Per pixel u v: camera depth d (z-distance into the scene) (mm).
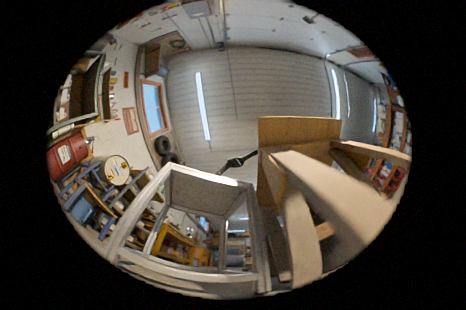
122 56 843
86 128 691
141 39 851
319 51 1603
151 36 907
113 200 735
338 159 444
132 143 1725
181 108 3241
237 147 3753
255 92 3010
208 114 3323
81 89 372
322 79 2567
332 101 2882
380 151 159
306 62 2358
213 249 3688
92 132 815
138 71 1495
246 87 2953
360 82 2117
